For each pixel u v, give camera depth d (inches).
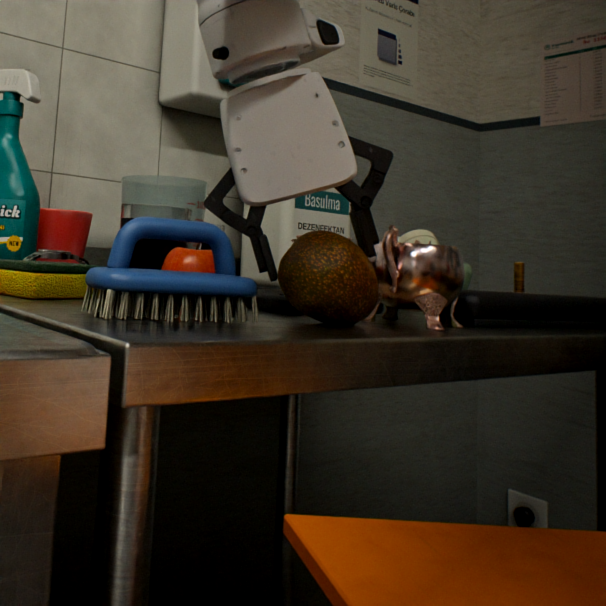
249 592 45.65
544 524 55.65
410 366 18.59
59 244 33.22
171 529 42.45
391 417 55.13
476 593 11.95
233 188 46.73
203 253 23.46
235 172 21.51
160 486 42.19
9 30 38.11
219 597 44.21
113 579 14.72
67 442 11.81
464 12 65.09
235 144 21.42
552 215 58.56
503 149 63.03
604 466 29.01
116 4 42.27
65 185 39.46
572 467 54.81
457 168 62.73
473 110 64.88
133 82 42.61
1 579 11.88
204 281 18.70
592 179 56.20
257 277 42.87
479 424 61.74
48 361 11.71
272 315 22.92
